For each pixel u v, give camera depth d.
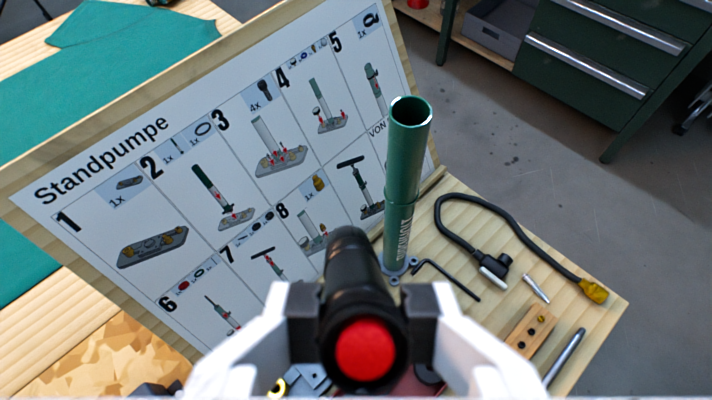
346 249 0.152
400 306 0.118
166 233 0.387
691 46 1.143
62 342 0.516
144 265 0.383
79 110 0.728
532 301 0.513
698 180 1.568
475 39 1.786
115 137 0.335
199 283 0.425
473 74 1.934
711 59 1.644
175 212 0.386
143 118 0.344
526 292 0.520
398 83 0.510
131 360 0.483
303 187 0.470
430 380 0.451
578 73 1.451
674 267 1.393
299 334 0.102
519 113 1.792
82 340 0.517
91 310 0.536
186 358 0.445
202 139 0.380
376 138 0.516
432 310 0.102
